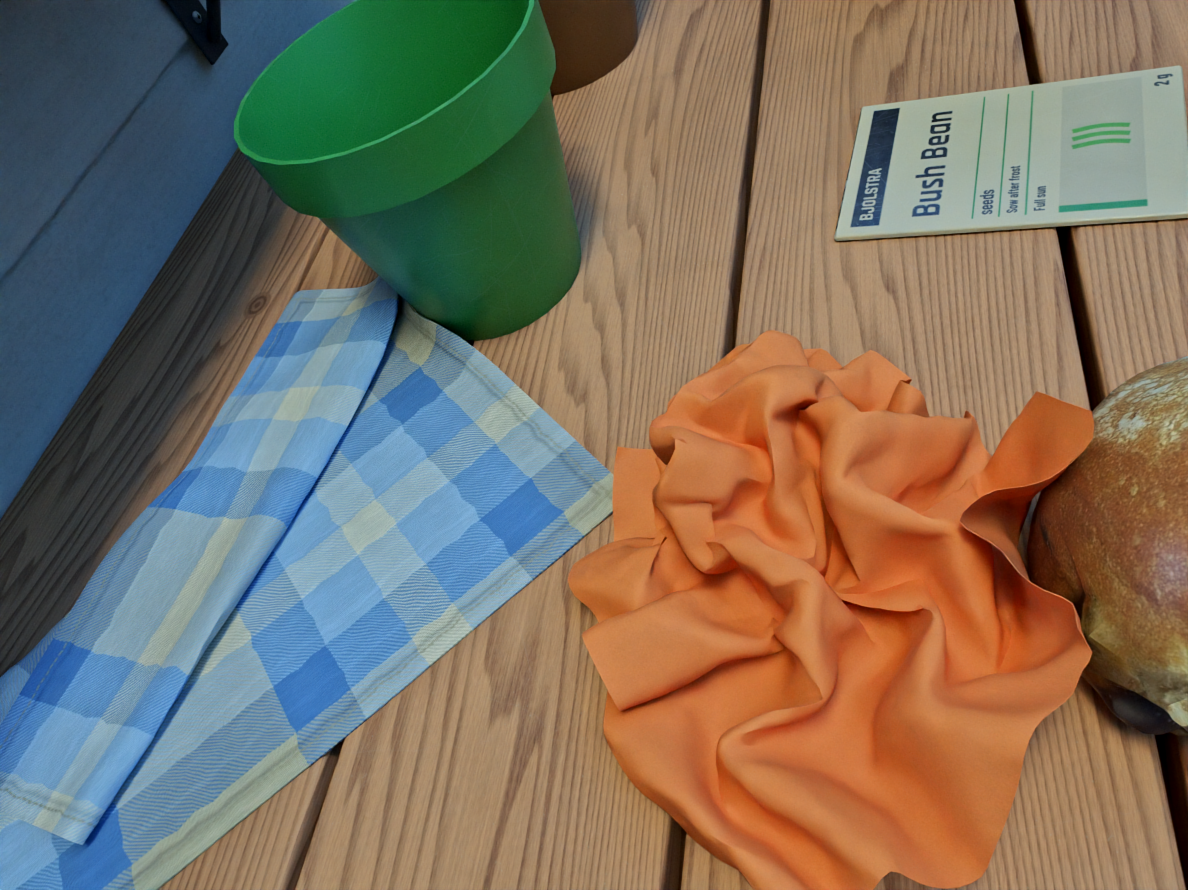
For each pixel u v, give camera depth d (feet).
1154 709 0.664
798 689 0.764
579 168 1.438
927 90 1.260
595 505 1.012
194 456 1.316
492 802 0.847
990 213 1.067
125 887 0.921
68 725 1.072
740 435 0.839
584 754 0.844
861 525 0.758
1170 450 0.637
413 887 0.824
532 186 1.096
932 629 0.716
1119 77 1.131
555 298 1.242
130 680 1.080
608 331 1.185
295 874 0.888
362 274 1.466
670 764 0.751
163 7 1.803
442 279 1.137
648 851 0.773
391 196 0.990
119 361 1.558
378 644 0.998
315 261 1.540
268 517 1.136
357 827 0.878
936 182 1.129
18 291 1.507
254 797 0.933
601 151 1.446
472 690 0.927
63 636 1.147
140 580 1.174
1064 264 1.097
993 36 1.282
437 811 0.860
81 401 1.521
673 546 0.869
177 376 1.468
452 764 0.884
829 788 0.711
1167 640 0.612
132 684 1.074
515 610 0.968
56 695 1.106
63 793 1.005
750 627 0.828
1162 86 1.097
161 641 1.100
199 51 1.921
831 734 0.775
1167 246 0.967
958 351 0.976
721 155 1.332
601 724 0.857
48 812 0.998
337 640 1.021
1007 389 0.927
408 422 1.203
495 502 1.065
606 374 1.138
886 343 1.016
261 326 1.474
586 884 0.774
